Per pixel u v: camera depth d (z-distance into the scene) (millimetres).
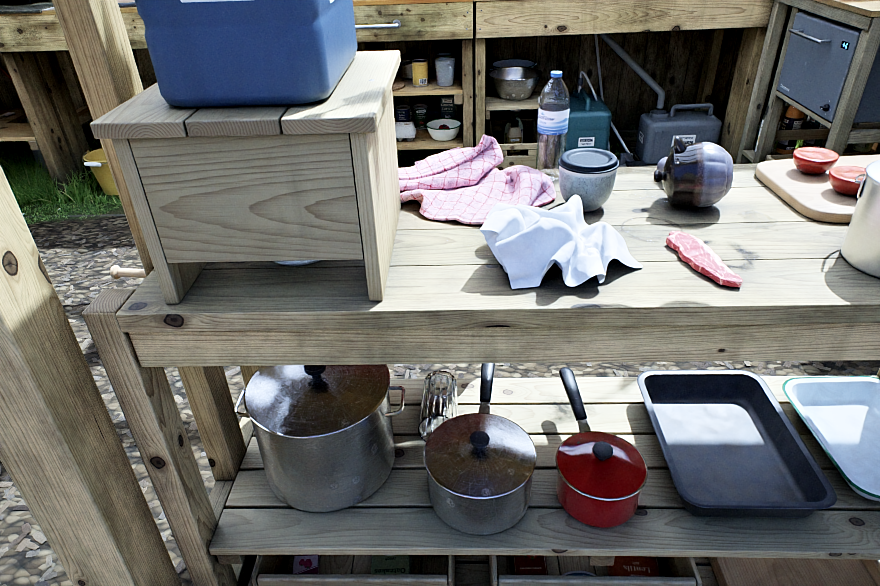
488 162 1050
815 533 1020
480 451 1041
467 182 1027
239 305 778
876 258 766
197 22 633
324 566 1307
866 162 1045
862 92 2091
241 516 1089
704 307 739
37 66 3057
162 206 712
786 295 751
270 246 736
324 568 1303
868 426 1211
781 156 2671
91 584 941
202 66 654
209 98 672
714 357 793
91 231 2912
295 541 1042
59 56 3460
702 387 1286
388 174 847
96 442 848
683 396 1293
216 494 1144
